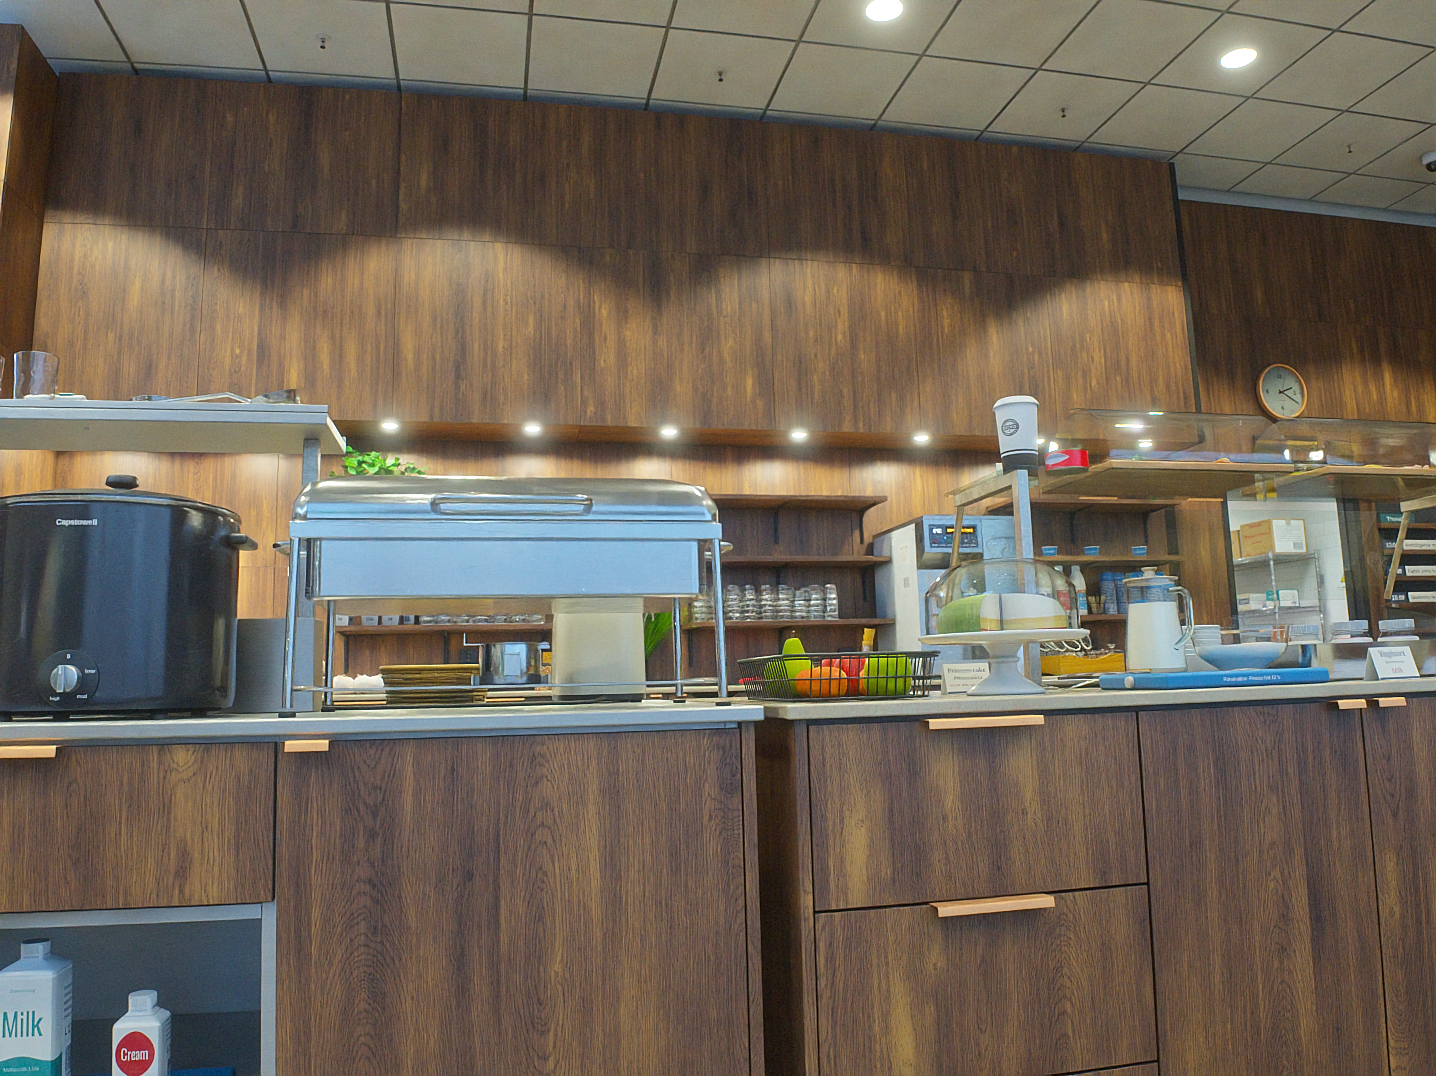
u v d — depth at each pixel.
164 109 4.719
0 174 4.140
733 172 5.263
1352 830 1.547
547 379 4.910
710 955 1.326
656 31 4.657
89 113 4.645
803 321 5.222
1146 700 1.492
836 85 5.130
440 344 4.829
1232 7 4.529
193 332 4.605
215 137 4.750
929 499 5.617
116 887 1.195
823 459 5.525
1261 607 8.031
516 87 5.088
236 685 1.618
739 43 4.765
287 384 4.659
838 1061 1.339
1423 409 6.420
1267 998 1.478
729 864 1.348
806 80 5.080
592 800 1.324
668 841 1.336
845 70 5.001
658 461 5.337
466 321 4.870
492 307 4.905
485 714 1.302
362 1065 1.222
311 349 4.703
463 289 4.889
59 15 4.332
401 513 1.364
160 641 1.301
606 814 1.325
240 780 1.241
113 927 1.689
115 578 1.279
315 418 1.640
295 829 1.246
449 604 1.471
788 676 1.609
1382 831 1.558
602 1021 1.287
